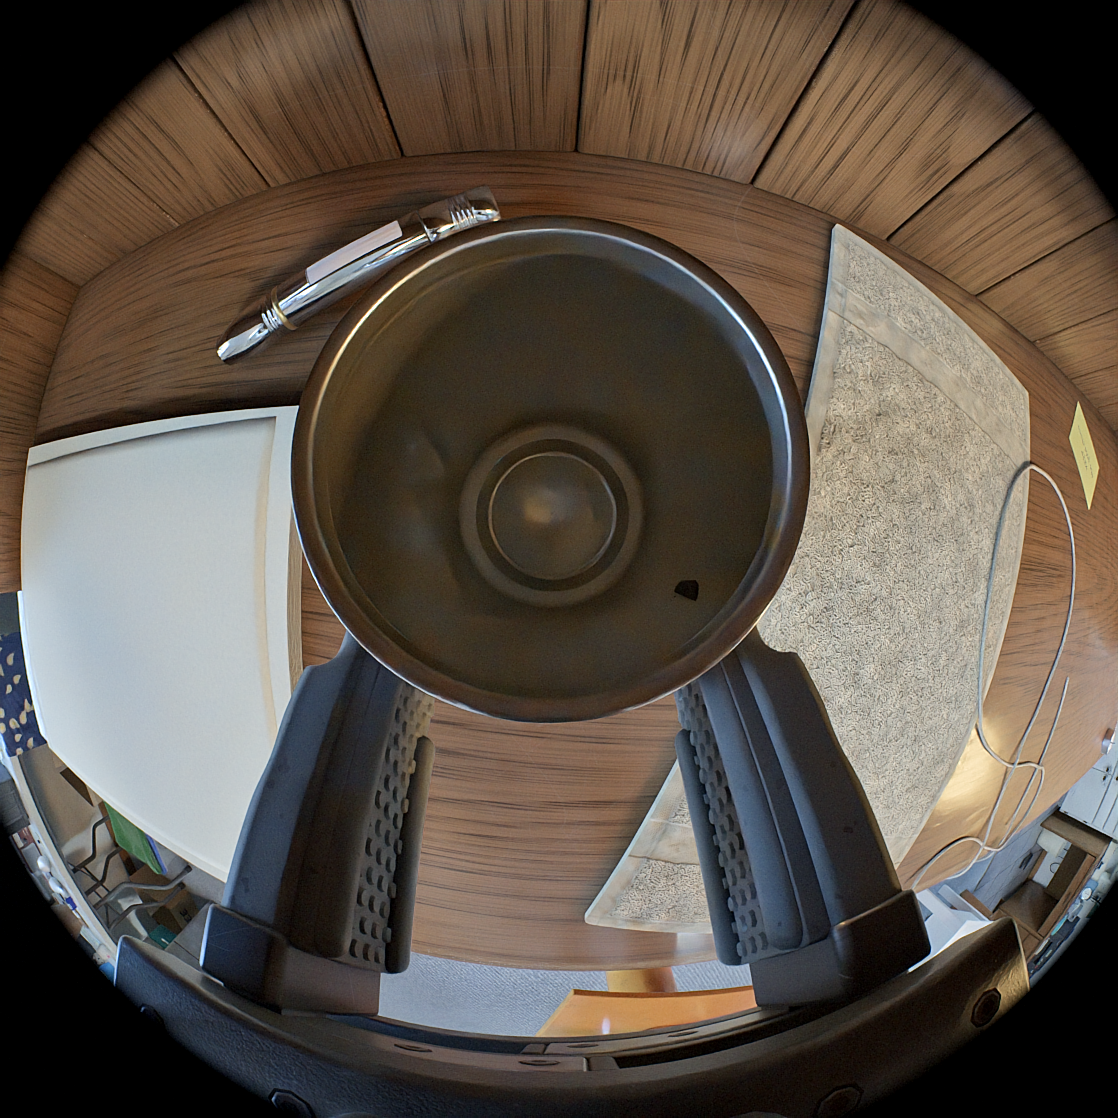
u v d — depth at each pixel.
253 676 0.147
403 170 0.161
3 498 0.110
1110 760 0.795
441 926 0.162
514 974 1.019
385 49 0.078
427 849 0.162
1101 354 0.122
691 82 0.103
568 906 0.165
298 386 0.160
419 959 1.004
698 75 0.098
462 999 1.010
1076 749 0.191
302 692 0.057
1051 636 0.182
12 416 0.106
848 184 0.139
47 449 0.135
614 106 0.127
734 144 0.139
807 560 0.165
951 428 0.170
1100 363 0.131
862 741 0.167
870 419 0.167
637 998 0.306
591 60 0.097
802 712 0.054
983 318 0.178
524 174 0.164
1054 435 0.182
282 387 0.159
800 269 0.170
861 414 0.167
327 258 0.136
